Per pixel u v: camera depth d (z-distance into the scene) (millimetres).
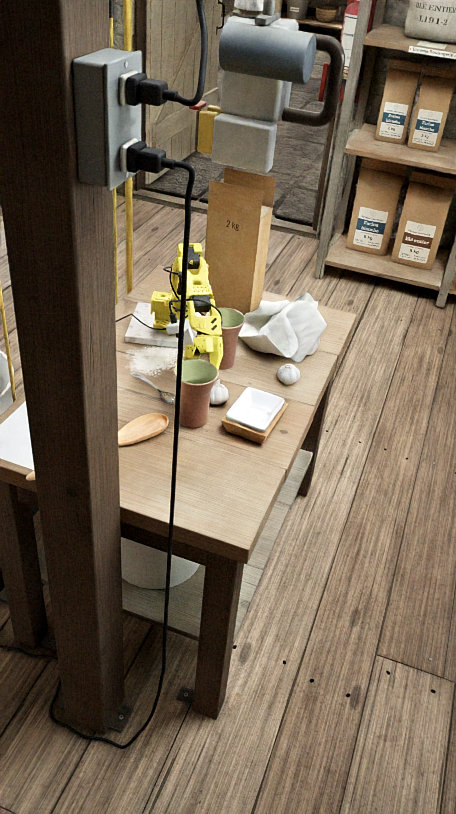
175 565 1588
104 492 1139
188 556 1319
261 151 1518
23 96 743
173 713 1599
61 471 1076
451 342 2993
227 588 1303
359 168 3440
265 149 1512
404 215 3185
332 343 1731
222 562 1266
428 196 3112
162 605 1600
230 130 1515
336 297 3224
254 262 1678
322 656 1747
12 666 1659
